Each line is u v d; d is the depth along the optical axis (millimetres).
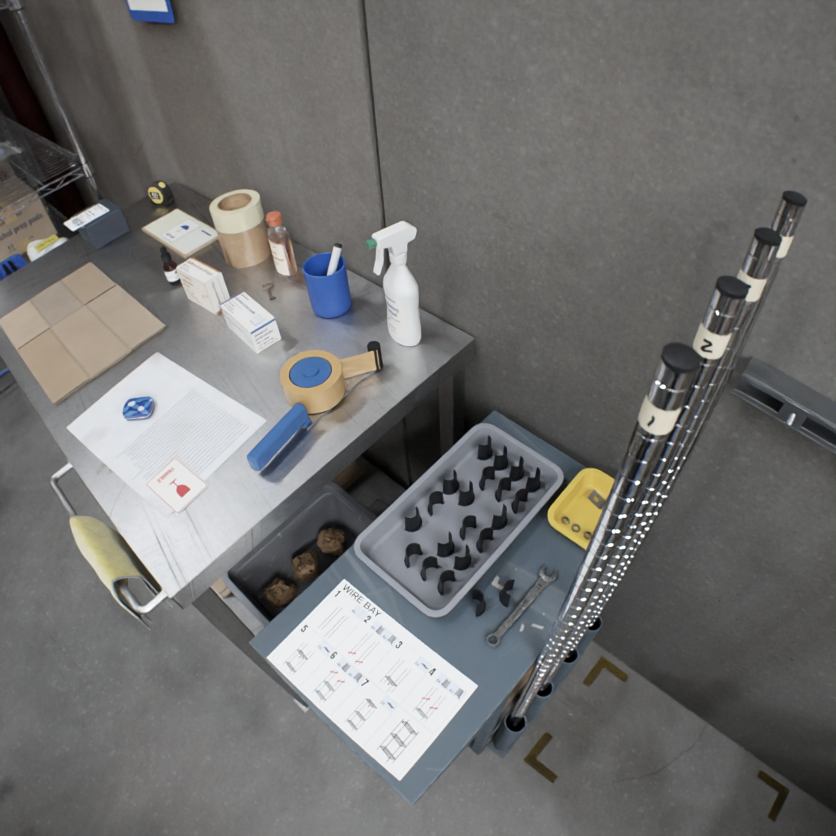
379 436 984
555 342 937
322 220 1188
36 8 1521
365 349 1059
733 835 1192
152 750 1393
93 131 1840
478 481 1027
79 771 1346
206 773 1359
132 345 1095
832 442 634
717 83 503
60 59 1644
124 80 1410
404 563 931
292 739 1421
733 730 1314
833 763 1076
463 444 1040
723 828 1206
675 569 1084
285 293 1182
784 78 454
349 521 1614
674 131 571
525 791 1315
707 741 1351
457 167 836
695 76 514
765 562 885
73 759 1366
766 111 486
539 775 1338
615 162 651
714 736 1357
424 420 1443
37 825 1249
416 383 999
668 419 362
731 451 804
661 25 501
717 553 963
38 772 1338
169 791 1324
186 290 1170
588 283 808
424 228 982
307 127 1015
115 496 871
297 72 929
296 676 819
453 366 1059
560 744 1385
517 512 983
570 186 721
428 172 885
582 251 778
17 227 1893
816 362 617
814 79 436
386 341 1070
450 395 1152
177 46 1124
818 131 463
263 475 888
